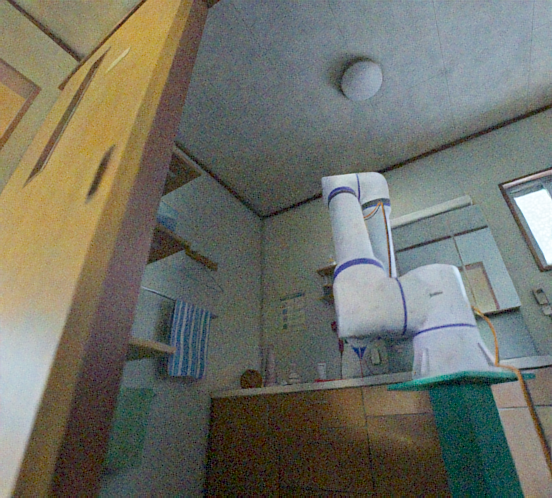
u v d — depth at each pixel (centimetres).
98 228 41.1
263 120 208.1
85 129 71.3
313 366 211.1
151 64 63.7
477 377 61.5
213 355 194.9
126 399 129.0
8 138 126.1
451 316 73.2
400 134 218.7
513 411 107.2
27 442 28.0
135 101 57.4
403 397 128.7
